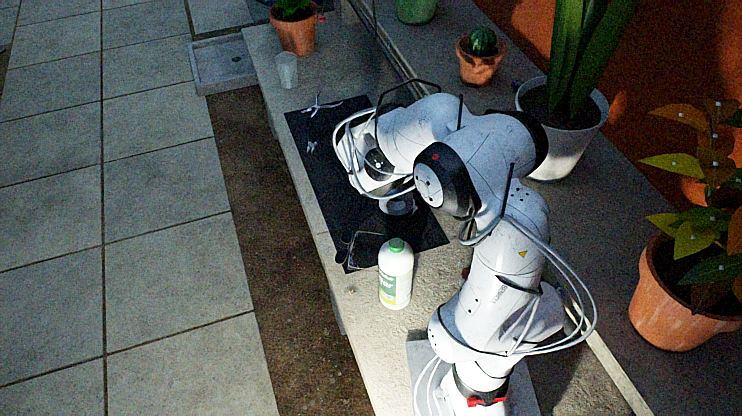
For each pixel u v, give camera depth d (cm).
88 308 201.1
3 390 180.1
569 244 111.4
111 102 286.8
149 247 220.1
